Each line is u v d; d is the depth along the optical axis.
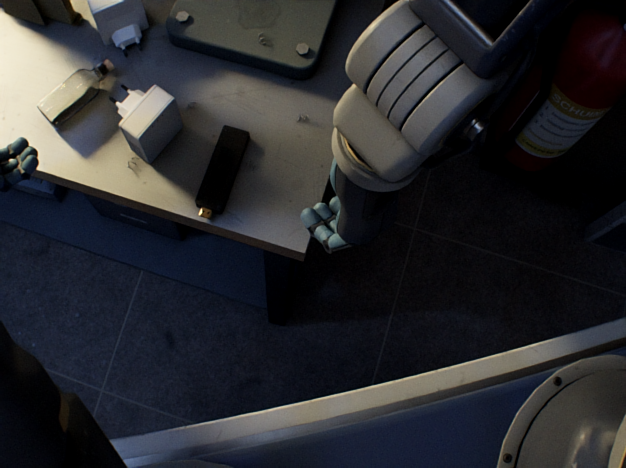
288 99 0.783
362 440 0.388
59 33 0.787
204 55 0.791
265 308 1.409
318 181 0.758
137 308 1.555
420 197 1.679
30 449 0.153
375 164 0.422
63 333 1.525
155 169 0.748
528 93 1.171
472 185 1.698
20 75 0.769
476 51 0.331
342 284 1.606
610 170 1.575
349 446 0.386
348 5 0.824
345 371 1.552
